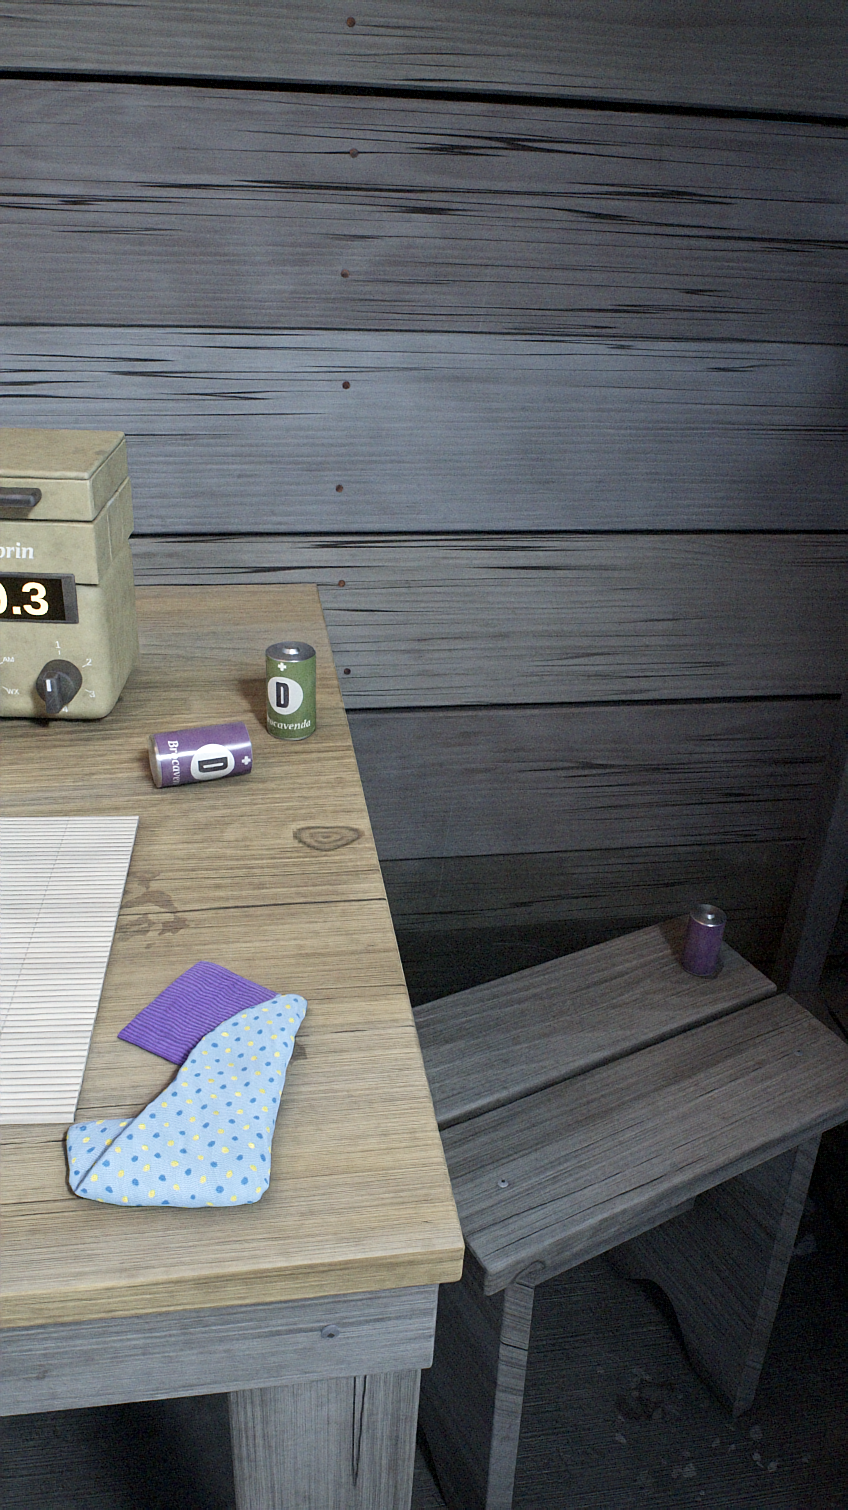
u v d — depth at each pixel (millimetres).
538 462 1061
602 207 961
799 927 1287
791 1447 1118
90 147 879
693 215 976
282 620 951
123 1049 511
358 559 1079
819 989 1326
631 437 1064
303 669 747
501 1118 894
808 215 990
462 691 1165
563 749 1218
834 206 990
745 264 1003
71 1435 1096
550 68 903
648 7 892
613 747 1227
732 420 1071
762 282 1013
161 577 1057
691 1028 1008
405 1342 472
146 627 926
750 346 1039
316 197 923
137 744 756
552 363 1019
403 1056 516
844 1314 1252
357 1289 431
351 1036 525
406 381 1006
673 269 995
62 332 941
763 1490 1080
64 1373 447
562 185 948
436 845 1252
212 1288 418
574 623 1148
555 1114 900
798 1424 1139
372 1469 549
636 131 936
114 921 586
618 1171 853
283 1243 426
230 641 909
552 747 1215
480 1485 966
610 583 1133
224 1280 416
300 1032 526
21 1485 1052
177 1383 461
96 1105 481
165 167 894
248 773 723
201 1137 451
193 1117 460
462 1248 430
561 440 1054
